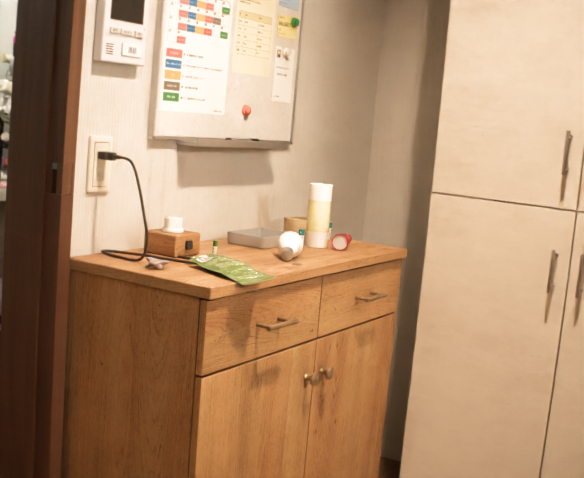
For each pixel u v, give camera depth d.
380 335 2.400
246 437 1.877
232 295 1.757
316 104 2.671
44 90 1.753
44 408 1.827
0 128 3.669
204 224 2.272
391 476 2.921
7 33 3.855
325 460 2.222
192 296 1.699
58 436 1.843
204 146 2.113
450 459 2.471
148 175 2.055
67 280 1.805
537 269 2.312
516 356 2.356
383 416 2.502
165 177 2.110
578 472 2.292
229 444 1.823
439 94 2.895
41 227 1.785
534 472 2.352
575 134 2.237
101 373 1.831
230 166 2.333
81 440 1.875
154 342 1.754
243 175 2.392
